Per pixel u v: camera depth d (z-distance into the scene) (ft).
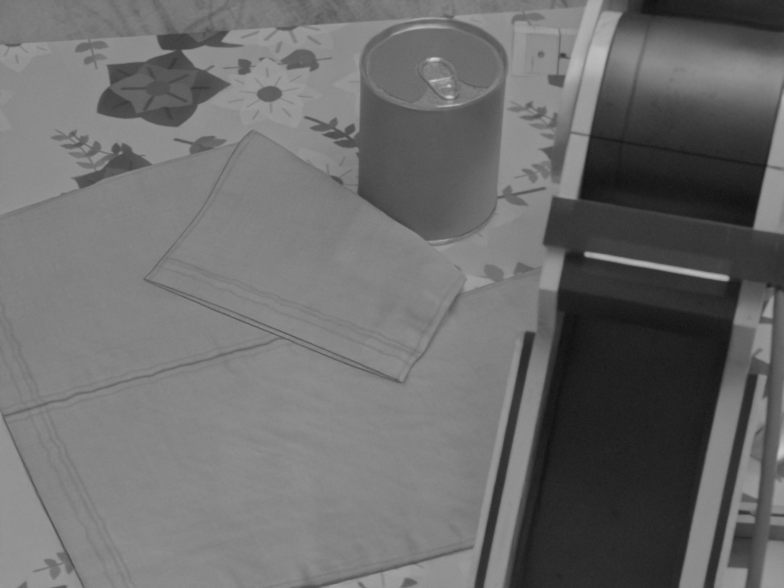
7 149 3.838
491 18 4.019
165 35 4.053
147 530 3.157
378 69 3.457
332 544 3.114
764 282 1.803
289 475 3.216
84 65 4.002
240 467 3.234
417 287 3.429
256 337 3.435
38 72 3.996
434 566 3.082
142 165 3.779
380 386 3.337
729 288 1.831
